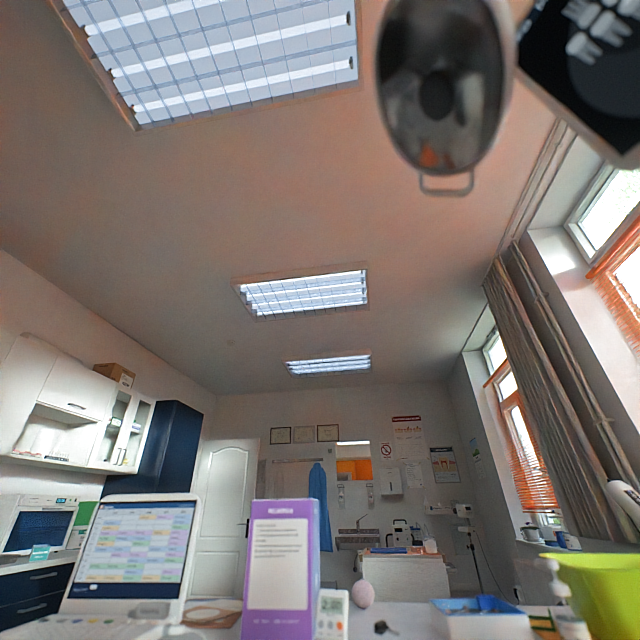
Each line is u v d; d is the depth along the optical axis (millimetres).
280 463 4513
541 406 1951
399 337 3542
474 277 2634
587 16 385
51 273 2506
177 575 771
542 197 1956
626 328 1693
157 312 3020
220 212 2019
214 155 1694
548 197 1936
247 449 4530
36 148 1647
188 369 4246
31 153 1669
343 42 1262
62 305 2689
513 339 2214
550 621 666
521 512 2932
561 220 2094
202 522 4145
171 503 866
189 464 3335
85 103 1470
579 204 1939
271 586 686
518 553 2845
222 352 3806
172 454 3070
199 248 2293
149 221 2072
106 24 1202
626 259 1703
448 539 3732
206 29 1201
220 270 2506
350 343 3652
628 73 356
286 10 1155
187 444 3337
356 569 3724
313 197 1933
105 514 869
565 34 407
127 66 1324
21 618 1670
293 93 1404
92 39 1262
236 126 1568
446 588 2024
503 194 1935
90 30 1215
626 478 1479
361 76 1324
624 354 1624
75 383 2379
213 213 2025
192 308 2970
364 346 3726
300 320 3190
